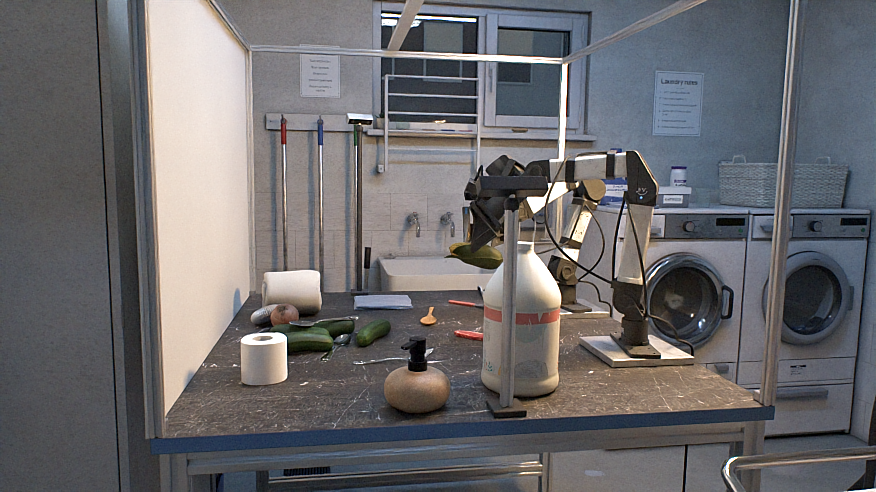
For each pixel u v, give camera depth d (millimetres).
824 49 3338
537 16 3347
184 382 1211
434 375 1113
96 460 1188
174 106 1147
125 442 1195
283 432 1020
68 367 1159
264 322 1711
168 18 1110
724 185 3330
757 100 3606
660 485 2637
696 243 2894
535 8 3332
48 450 1170
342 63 3174
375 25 3224
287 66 3129
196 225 1321
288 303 1769
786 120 1104
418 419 1077
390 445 1062
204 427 1032
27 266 1126
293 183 3202
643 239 1430
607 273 2921
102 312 1158
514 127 3417
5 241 1115
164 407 999
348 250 3292
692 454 2934
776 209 1130
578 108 3446
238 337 1584
